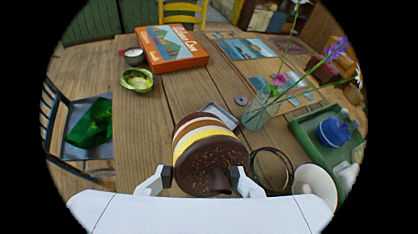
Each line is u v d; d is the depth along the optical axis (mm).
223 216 88
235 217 88
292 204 95
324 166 365
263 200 100
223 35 761
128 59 483
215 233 78
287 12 2555
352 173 322
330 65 1867
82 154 579
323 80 1952
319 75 1988
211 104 456
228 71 585
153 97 445
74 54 1594
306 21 2822
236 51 669
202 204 97
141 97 438
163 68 496
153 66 470
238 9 2504
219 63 607
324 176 333
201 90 497
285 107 510
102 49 1716
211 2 3541
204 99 475
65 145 583
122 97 426
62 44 1558
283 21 2646
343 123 377
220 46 669
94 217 79
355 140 479
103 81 1410
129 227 78
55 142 973
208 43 692
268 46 766
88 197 93
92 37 1706
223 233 78
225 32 789
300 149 422
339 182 358
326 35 2549
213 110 448
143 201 96
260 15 2398
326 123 408
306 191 312
